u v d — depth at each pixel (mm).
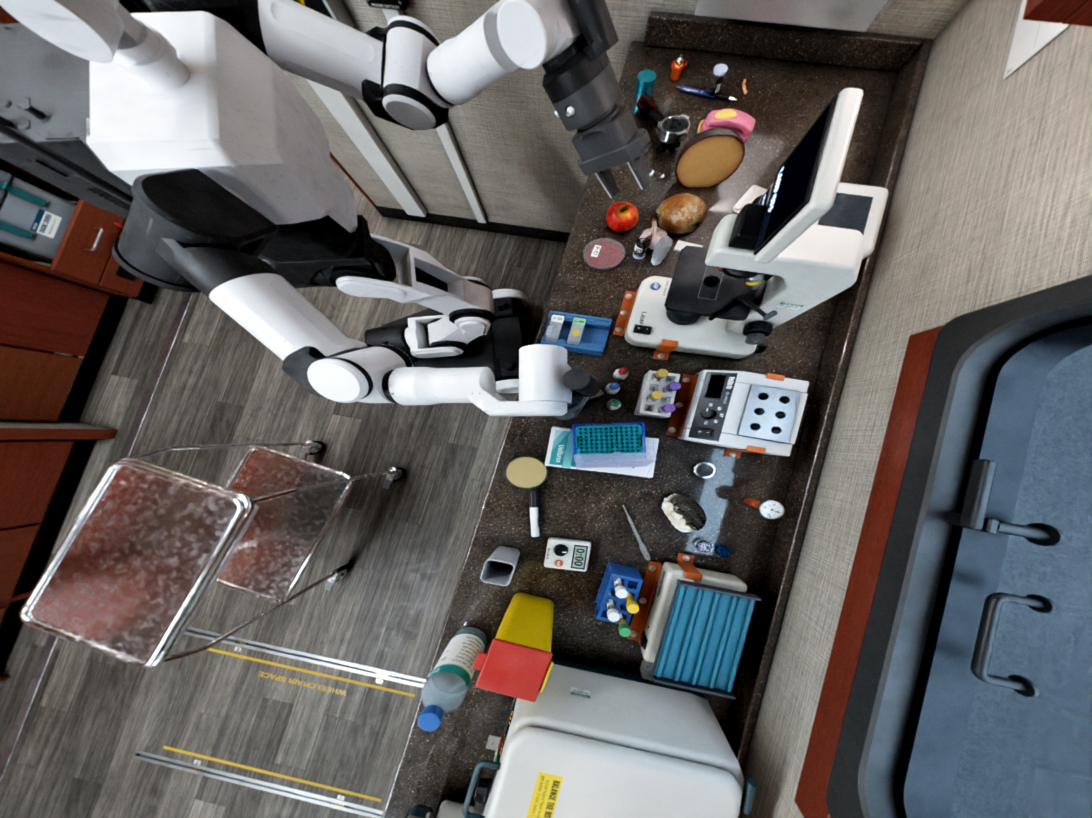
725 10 664
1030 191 447
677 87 789
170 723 1614
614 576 654
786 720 567
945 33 689
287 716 1593
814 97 778
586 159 552
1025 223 441
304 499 1288
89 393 1769
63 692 1649
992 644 384
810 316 738
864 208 601
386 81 517
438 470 1654
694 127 785
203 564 887
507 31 398
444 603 1602
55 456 1580
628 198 778
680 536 713
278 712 1596
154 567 892
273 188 454
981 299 466
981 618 394
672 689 653
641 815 489
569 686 614
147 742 1612
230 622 1640
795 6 641
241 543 1286
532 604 673
